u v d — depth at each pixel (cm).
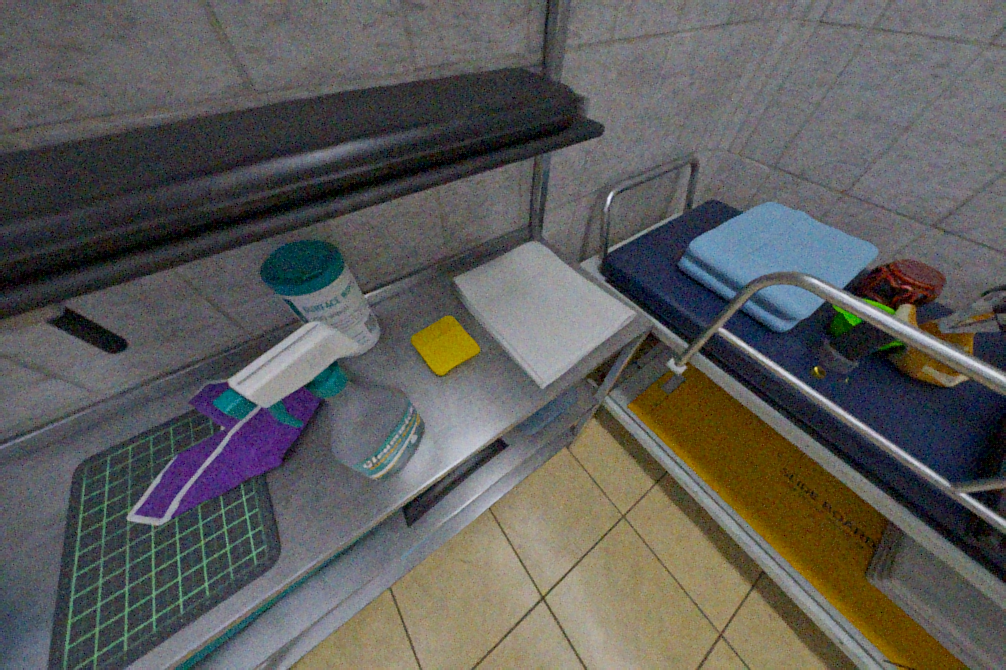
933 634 75.1
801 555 85.6
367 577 62.8
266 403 20.8
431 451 43.6
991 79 59.6
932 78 64.5
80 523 37.4
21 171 16.9
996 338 65.3
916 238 76.5
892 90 69.1
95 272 16.2
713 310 68.8
